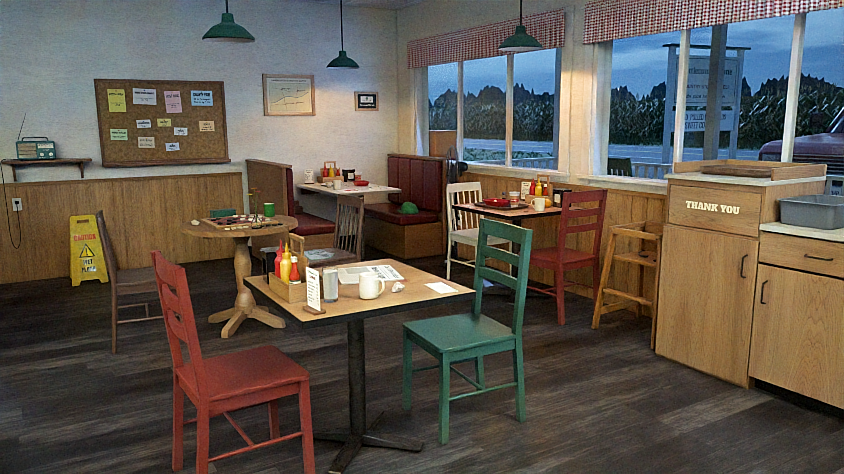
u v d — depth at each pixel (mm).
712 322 3592
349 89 7328
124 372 3776
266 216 4732
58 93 5876
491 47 5912
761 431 3005
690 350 3736
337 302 2511
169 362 3926
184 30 6340
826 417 3138
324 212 7406
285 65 6908
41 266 6013
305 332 4458
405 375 3215
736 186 3403
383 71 7511
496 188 6168
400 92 7594
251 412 3245
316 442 2938
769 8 3679
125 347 4193
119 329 4557
